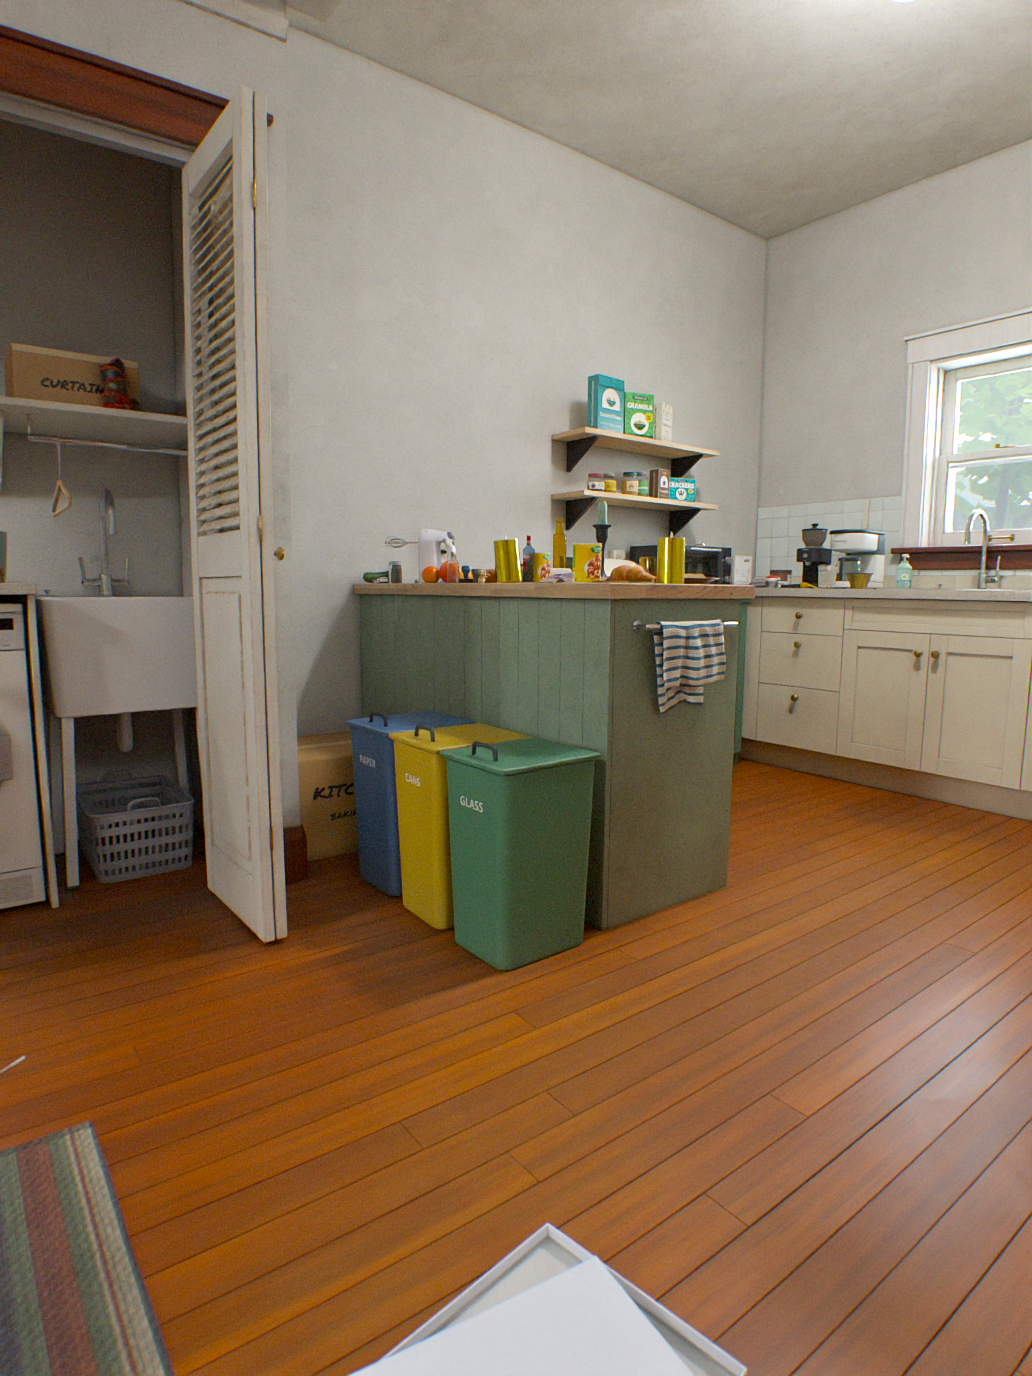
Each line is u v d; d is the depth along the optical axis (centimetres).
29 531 249.8
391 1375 79.2
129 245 257.4
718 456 422.9
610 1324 85.5
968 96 293.0
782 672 378.7
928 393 365.8
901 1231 104.2
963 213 345.0
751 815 306.9
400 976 177.0
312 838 250.9
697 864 223.1
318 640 294.7
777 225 410.9
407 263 299.3
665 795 211.2
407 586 265.7
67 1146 118.6
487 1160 118.9
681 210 386.2
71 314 249.6
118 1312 90.2
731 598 214.7
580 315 354.2
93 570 262.7
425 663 265.5
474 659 241.0
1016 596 288.9
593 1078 139.9
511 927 178.0
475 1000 167.0
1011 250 330.6
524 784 174.4
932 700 320.6
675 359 394.7
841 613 351.2
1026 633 289.7
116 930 197.9
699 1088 136.9
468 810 182.5
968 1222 105.3
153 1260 98.6
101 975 174.3
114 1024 154.5
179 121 190.5
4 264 236.5
